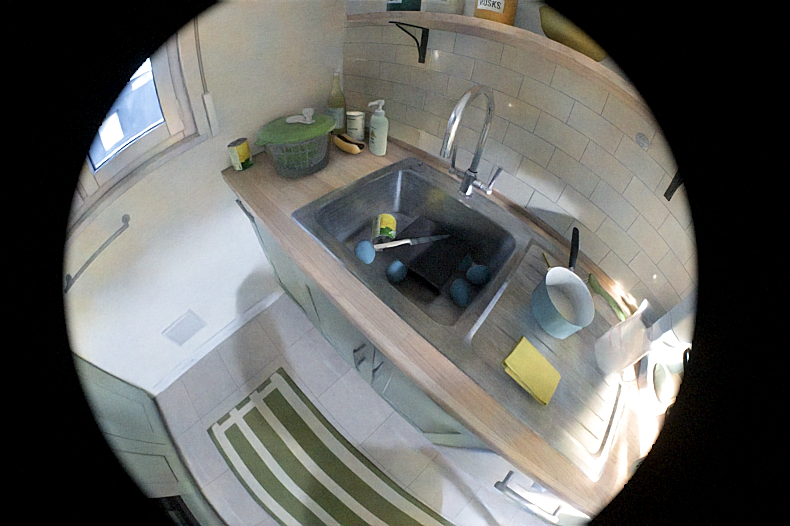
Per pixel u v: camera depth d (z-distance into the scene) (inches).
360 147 29.21
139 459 17.62
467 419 13.04
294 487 32.86
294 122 23.04
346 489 33.90
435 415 24.04
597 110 12.27
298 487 32.99
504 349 16.10
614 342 16.40
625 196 14.62
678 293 11.99
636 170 12.19
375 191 28.46
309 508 30.58
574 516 13.14
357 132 32.86
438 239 27.63
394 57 23.79
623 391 13.05
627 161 12.60
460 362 15.14
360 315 16.95
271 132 22.01
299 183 26.12
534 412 13.01
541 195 22.81
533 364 14.96
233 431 37.45
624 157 12.67
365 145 30.10
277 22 17.59
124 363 26.96
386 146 33.26
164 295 30.83
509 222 24.57
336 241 20.80
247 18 14.43
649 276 15.35
